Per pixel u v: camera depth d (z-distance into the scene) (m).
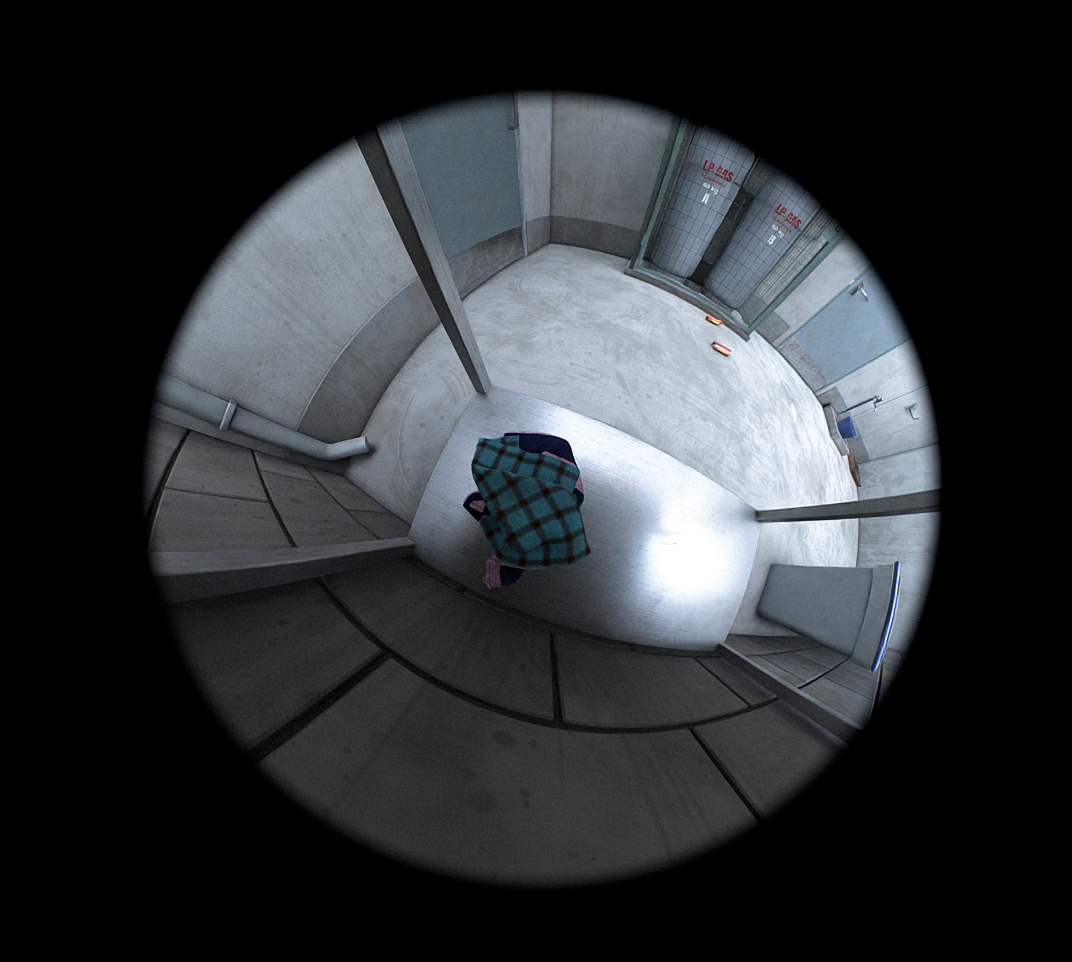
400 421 0.596
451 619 0.228
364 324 0.368
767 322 0.615
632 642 0.297
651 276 0.731
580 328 0.659
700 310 0.743
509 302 0.702
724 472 0.554
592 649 0.273
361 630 0.125
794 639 0.334
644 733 0.095
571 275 0.762
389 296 0.381
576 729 0.108
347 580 0.168
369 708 0.054
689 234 0.341
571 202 0.488
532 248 0.816
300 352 0.218
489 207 0.338
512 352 0.635
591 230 0.700
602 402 0.594
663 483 0.348
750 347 0.707
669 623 0.301
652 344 0.650
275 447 0.251
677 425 0.583
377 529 0.365
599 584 0.320
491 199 0.298
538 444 0.355
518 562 0.296
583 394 0.599
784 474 0.551
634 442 0.361
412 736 0.052
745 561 0.314
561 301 0.699
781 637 0.381
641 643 0.296
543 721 0.113
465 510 0.343
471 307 0.704
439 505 0.345
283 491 0.195
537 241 0.790
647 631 0.300
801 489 0.536
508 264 0.782
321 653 0.065
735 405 0.607
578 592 0.318
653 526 0.335
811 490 0.533
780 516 0.256
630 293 0.732
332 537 0.220
